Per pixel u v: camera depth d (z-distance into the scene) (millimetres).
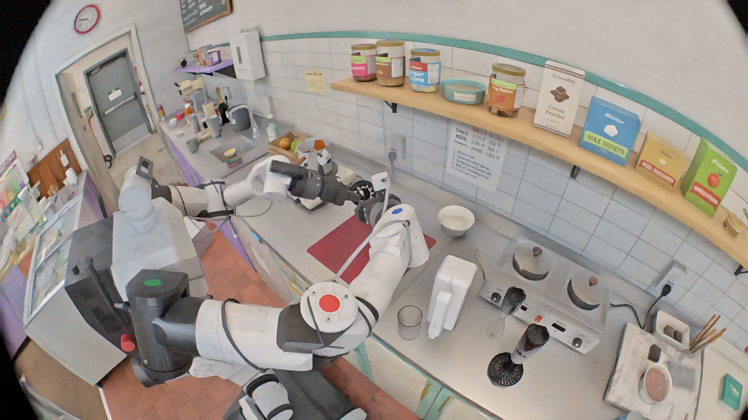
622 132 483
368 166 1392
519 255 803
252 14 1355
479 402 622
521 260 789
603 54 523
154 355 295
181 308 319
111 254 354
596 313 668
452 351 740
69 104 1490
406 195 1258
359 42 1027
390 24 900
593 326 640
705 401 390
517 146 864
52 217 1285
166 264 400
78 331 953
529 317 753
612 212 731
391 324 813
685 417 378
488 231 1083
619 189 680
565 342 698
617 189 686
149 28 1841
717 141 368
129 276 349
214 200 790
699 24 256
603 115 496
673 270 601
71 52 1174
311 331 347
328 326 349
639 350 614
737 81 238
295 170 734
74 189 1588
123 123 4229
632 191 481
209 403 1288
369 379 1383
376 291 440
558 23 557
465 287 666
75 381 1062
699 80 346
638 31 413
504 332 770
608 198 722
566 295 727
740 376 349
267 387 861
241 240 1639
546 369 665
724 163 308
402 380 954
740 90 241
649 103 490
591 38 520
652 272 694
